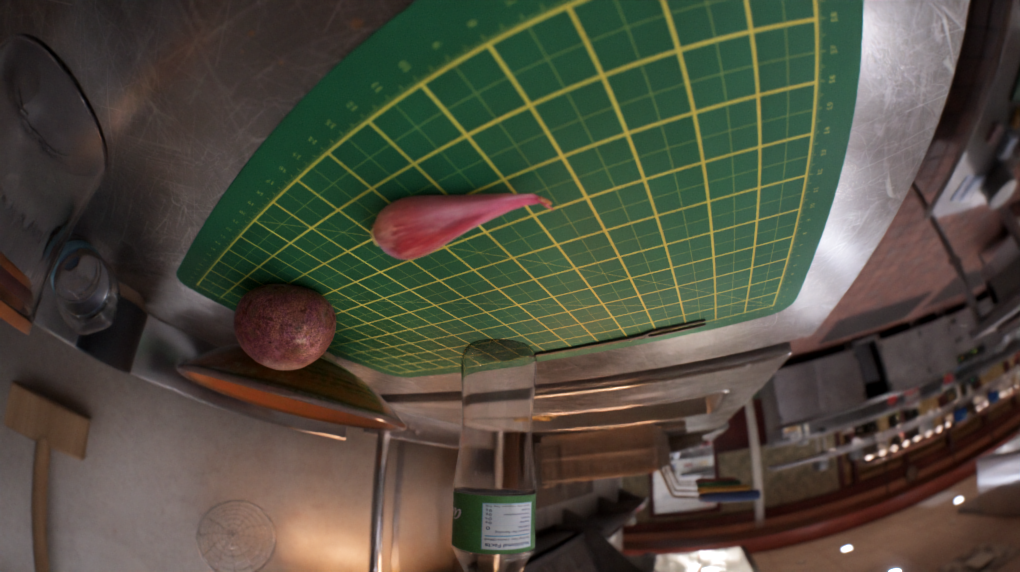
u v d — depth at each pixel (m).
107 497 0.208
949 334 2.201
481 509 0.219
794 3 0.058
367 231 0.165
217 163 0.121
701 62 0.084
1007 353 1.588
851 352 3.071
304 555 0.478
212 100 0.092
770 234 0.155
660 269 0.190
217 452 0.414
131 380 0.311
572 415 0.888
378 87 0.097
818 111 0.088
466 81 0.097
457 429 0.832
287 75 0.091
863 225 0.142
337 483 0.616
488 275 0.201
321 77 0.094
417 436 0.702
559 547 1.140
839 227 0.147
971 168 0.534
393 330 0.283
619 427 0.896
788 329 0.287
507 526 0.214
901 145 0.089
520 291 0.217
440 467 0.922
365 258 0.187
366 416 0.281
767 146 0.108
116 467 0.243
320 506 0.559
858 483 3.605
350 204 0.147
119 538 0.194
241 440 0.463
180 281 0.225
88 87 0.061
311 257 0.186
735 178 0.125
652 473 5.800
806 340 3.081
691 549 3.463
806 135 0.099
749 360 0.360
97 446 0.225
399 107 0.105
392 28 0.079
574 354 0.326
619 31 0.080
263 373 0.238
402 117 0.108
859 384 2.854
